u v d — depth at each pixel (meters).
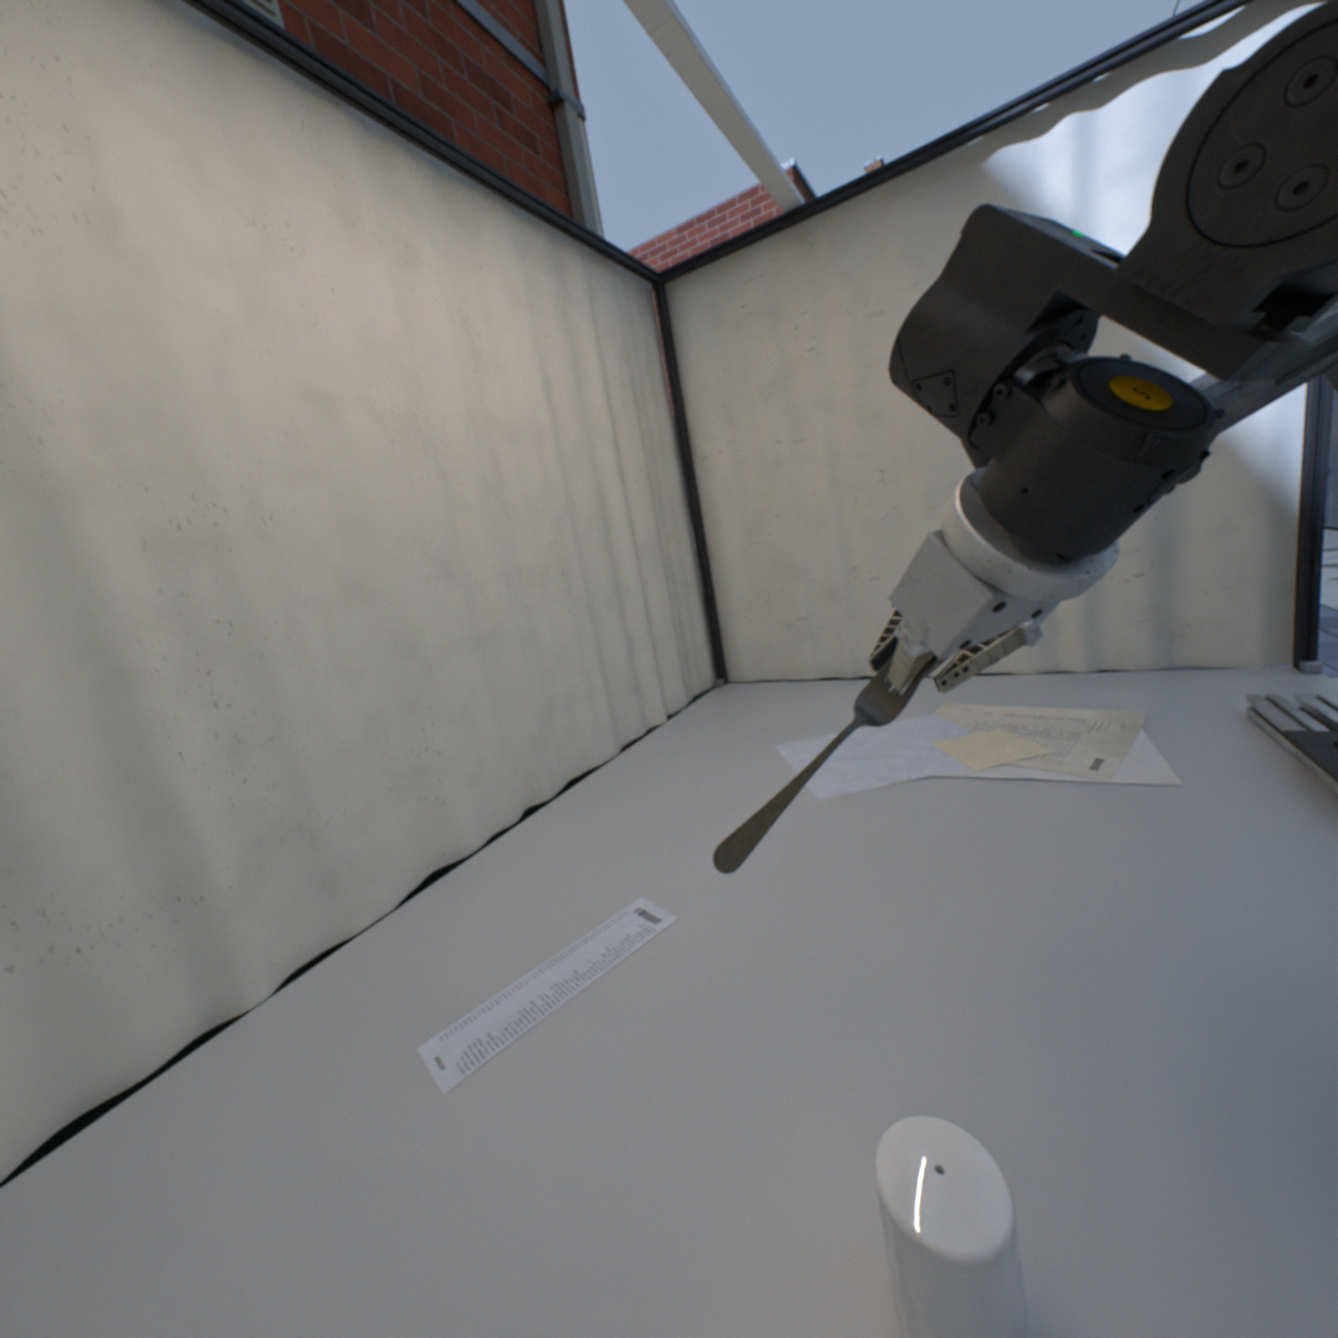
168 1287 0.327
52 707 0.447
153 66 0.525
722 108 0.793
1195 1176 0.295
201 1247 0.344
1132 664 1.010
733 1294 0.277
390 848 0.671
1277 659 0.920
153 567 0.500
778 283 1.148
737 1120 0.355
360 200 0.679
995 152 0.935
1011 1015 0.394
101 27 0.493
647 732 1.543
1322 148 0.141
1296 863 0.493
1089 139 0.884
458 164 0.788
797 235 1.104
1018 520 0.227
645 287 1.234
